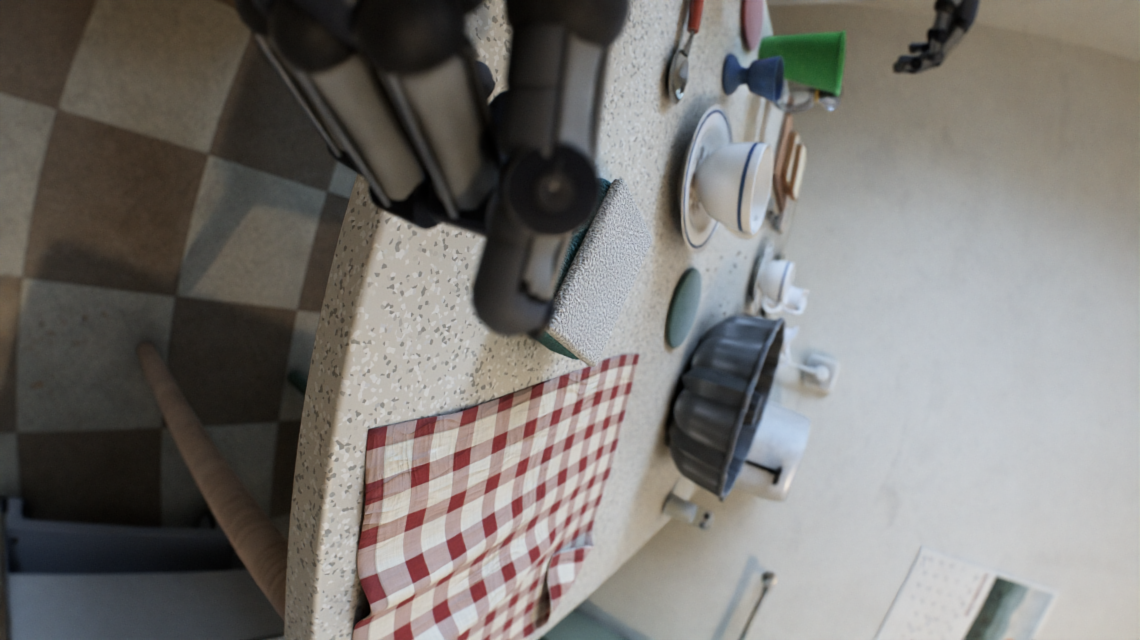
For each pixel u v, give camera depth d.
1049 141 0.828
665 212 0.382
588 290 0.231
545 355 0.282
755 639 1.079
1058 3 0.701
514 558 0.309
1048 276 0.828
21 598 0.283
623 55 0.260
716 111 0.377
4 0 0.277
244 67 0.603
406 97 0.065
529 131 0.071
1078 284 0.787
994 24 0.886
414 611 0.230
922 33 0.994
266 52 0.073
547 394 0.295
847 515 1.018
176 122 0.540
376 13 0.052
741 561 1.130
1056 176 0.820
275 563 0.294
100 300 0.505
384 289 0.168
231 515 0.328
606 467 0.429
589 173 0.076
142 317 0.571
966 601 0.833
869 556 0.976
